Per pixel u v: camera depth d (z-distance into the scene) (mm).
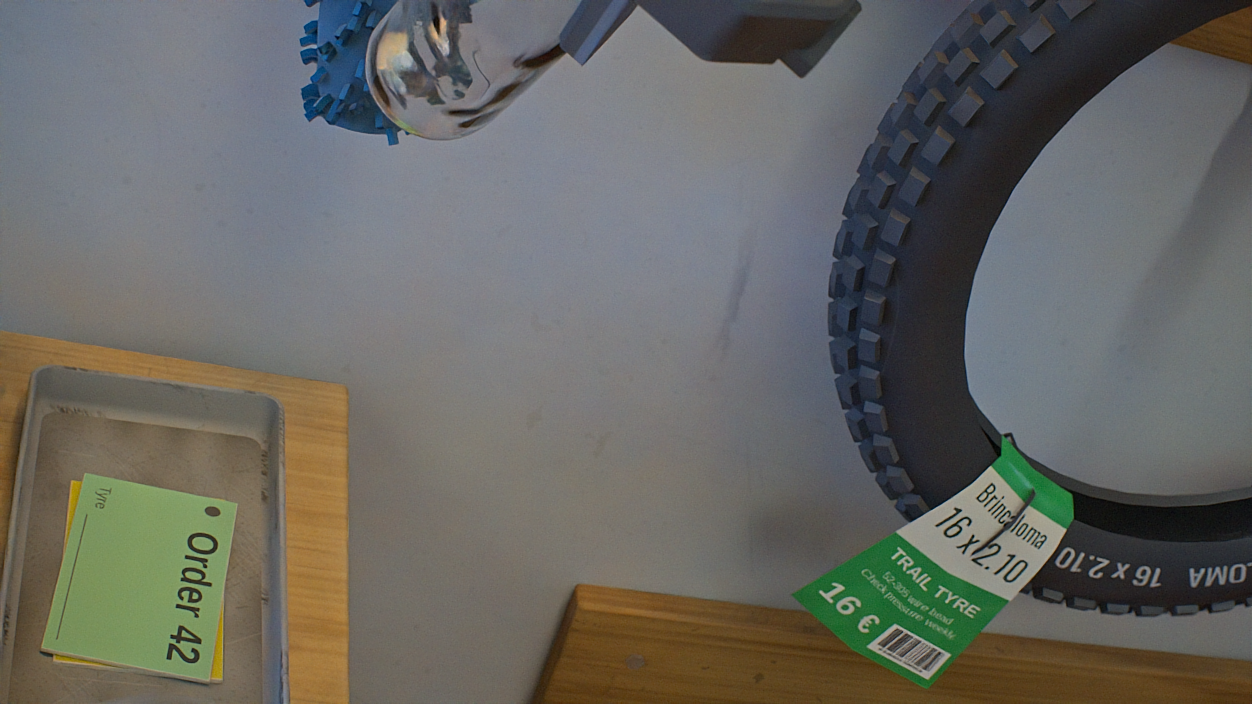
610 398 923
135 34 777
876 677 1040
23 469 746
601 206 854
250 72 794
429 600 995
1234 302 926
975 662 1041
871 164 774
